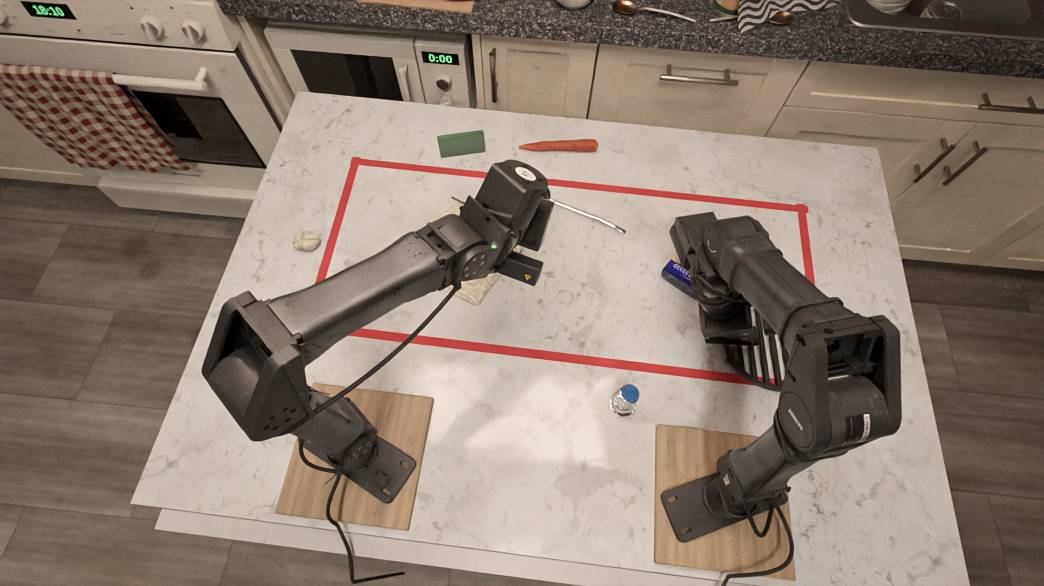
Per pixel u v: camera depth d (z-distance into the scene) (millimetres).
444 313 992
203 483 860
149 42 1198
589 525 840
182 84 1221
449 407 917
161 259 1875
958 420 1666
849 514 852
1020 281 1880
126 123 1341
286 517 840
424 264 566
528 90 1310
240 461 875
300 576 1460
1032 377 1729
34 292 1815
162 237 1913
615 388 935
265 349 520
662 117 1346
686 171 1140
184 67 1250
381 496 832
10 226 1925
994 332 1795
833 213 1099
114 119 1346
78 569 1461
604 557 821
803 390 505
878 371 521
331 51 1261
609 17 1099
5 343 1736
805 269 1041
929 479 876
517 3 1113
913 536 839
